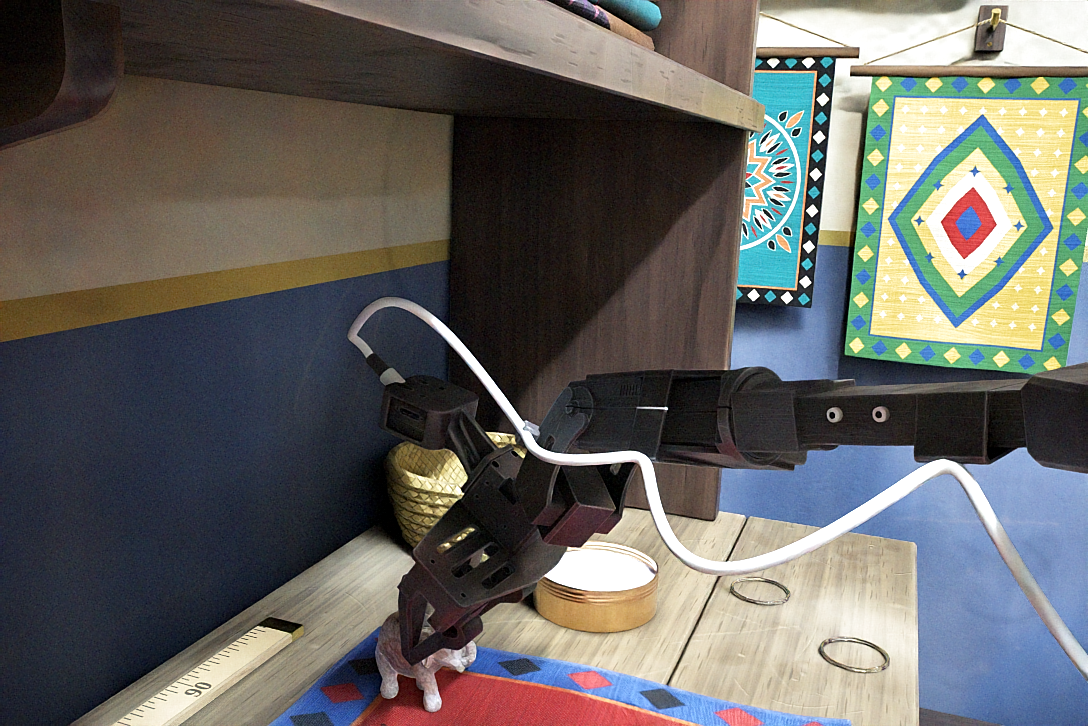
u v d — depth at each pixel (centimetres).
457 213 100.9
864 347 140.7
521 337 100.8
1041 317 131.8
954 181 132.5
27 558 55.7
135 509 63.4
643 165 93.2
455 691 64.3
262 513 76.6
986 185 131.6
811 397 40.1
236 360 71.5
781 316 148.4
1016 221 131.2
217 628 71.6
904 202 135.0
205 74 55.4
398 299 53.0
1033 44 130.5
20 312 53.4
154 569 65.7
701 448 45.4
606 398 50.2
